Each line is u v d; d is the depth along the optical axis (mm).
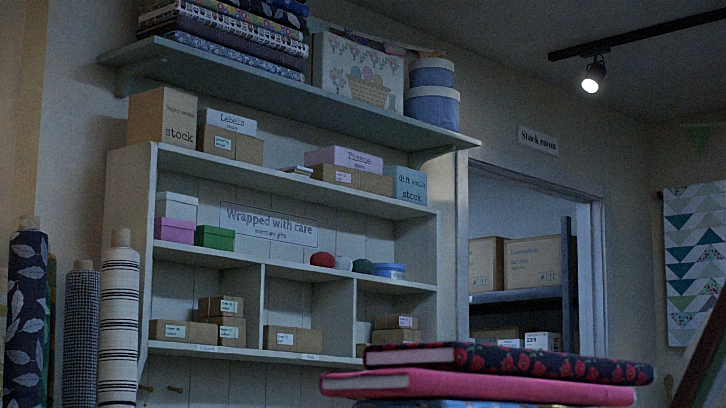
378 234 3899
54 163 3104
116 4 3324
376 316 3786
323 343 3559
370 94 3760
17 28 3254
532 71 4819
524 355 1617
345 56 3693
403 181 3765
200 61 3214
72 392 2780
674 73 4823
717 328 1513
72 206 3129
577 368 1712
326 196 3589
